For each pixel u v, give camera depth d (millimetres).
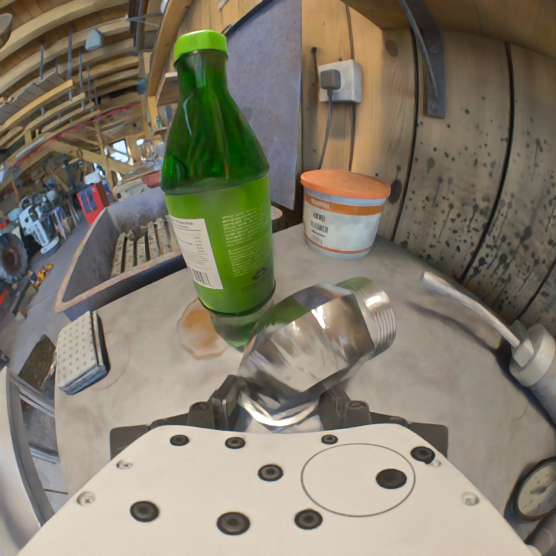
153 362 166
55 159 3285
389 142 256
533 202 79
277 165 394
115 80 2346
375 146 283
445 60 85
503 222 137
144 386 145
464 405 97
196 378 156
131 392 139
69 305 227
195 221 88
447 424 91
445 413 100
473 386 106
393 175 282
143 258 607
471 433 72
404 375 140
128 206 770
